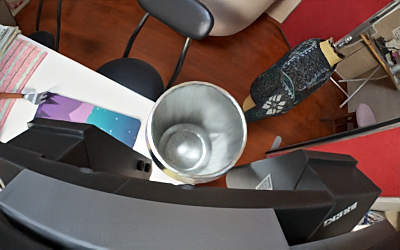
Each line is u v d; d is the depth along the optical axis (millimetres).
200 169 200
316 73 532
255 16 846
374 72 1118
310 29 1114
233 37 1259
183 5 380
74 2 930
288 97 621
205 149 209
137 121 256
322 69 533
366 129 436
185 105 148
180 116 177
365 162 530
